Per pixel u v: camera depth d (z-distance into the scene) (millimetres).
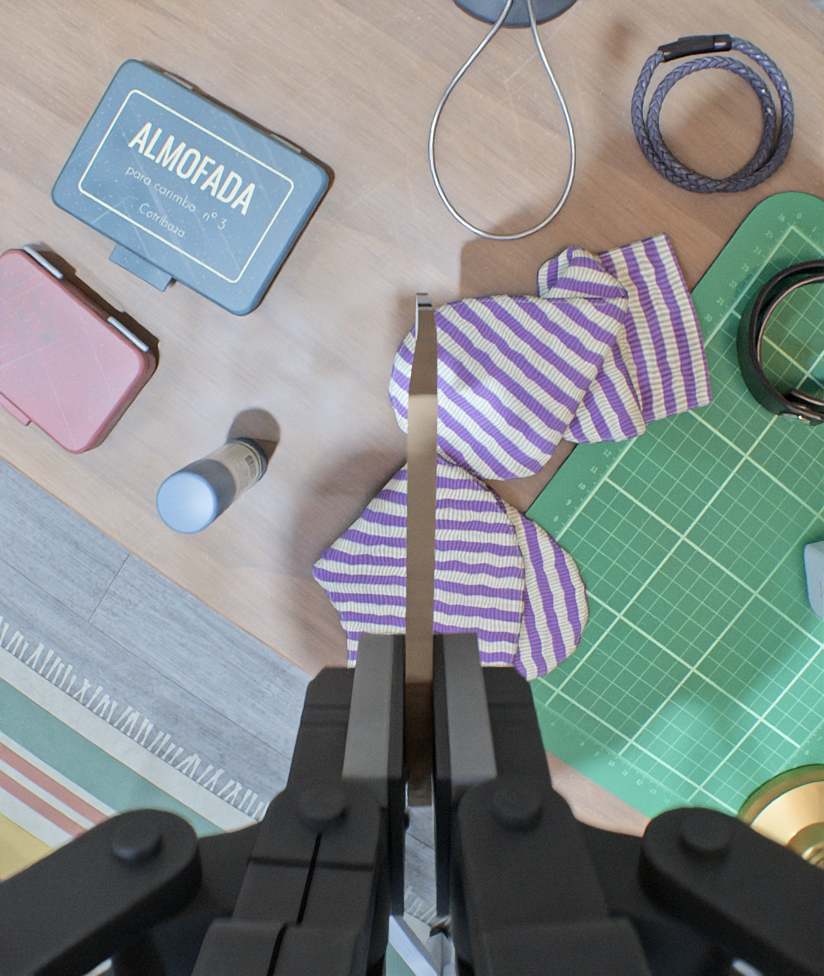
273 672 1297
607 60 371
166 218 378
